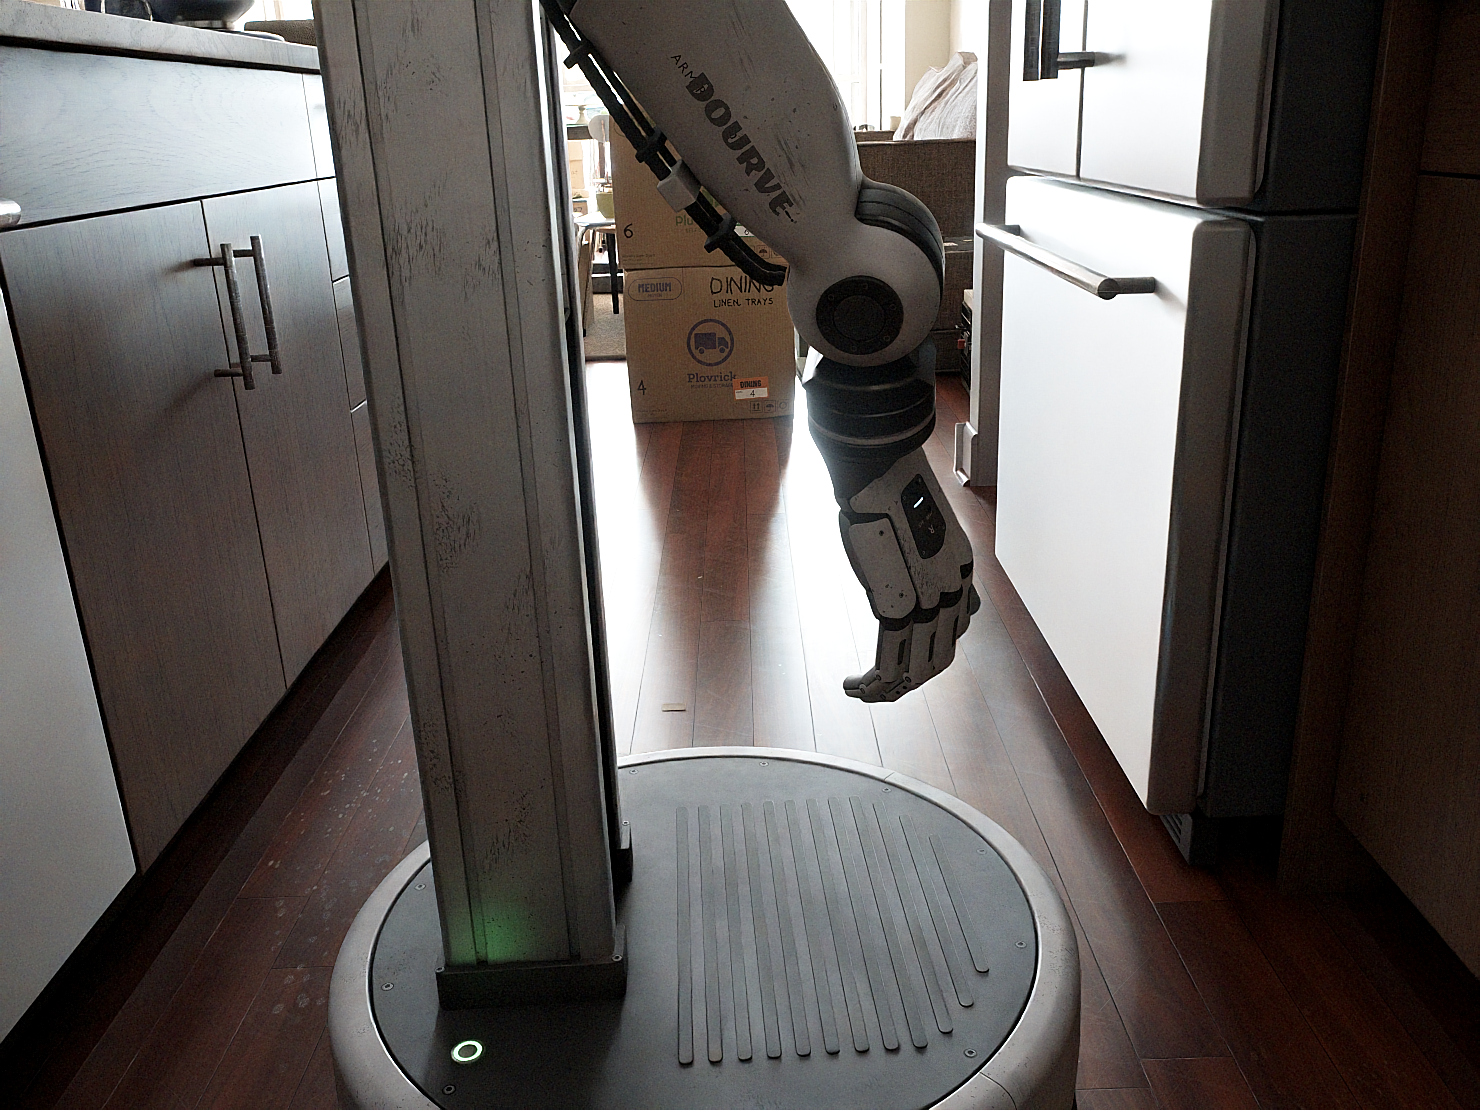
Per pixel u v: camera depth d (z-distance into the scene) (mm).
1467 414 1019
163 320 1344
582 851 785
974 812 1015
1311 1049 1110
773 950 858
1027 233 1781
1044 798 1527
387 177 650
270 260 1657
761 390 3453
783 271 555
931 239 533
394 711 1821
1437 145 1048
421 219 654
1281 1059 1100
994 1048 761
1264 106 1101
